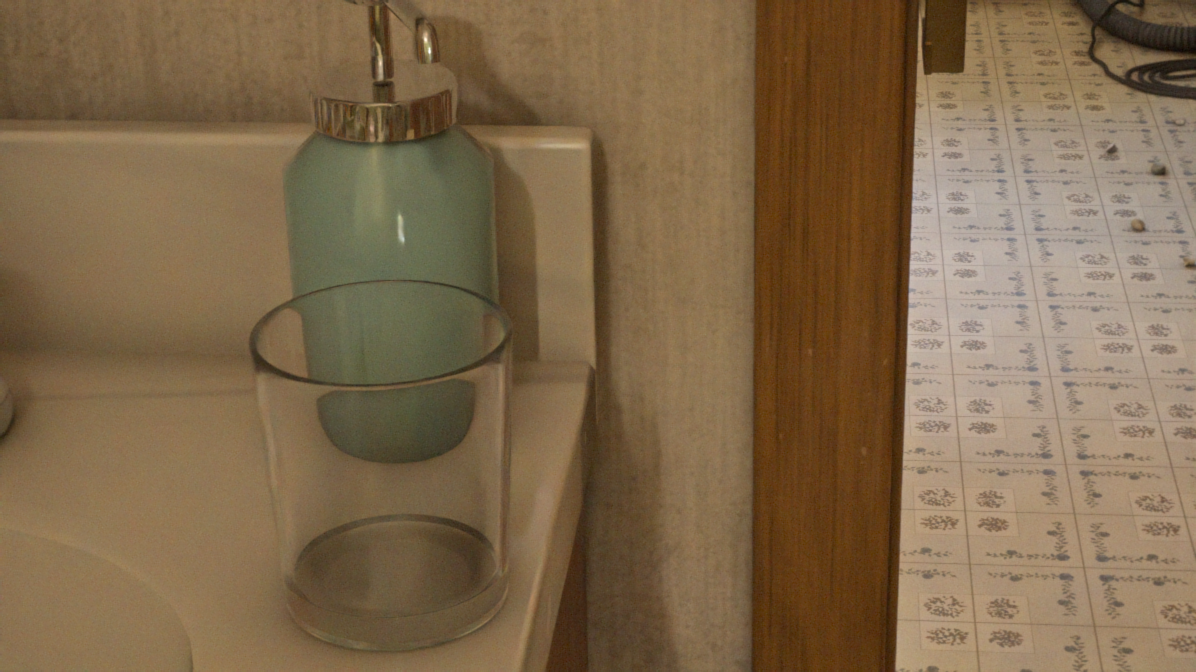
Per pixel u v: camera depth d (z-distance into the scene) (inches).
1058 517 98.28
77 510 31.93
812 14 34.13
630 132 35.63
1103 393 108.99
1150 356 112.58
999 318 117.02
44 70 36.15
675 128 35.54
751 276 36.39
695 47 34.99
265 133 35.10
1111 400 108.31
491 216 32.58
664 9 34.80
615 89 35.38
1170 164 136.52
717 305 36.65
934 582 93.63
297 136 35.00
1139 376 110.58
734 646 39.12
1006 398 108.73
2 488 32.56
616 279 36.64
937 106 146.85
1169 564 94.54
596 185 36.03
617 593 38.92
